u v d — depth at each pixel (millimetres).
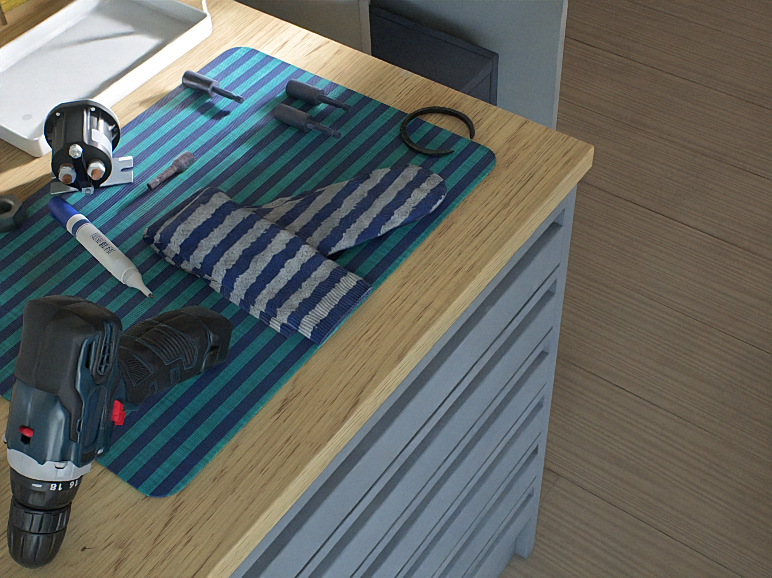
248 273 852
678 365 1720
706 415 1653
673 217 1944
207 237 866
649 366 1721
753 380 1694
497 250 890
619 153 2067
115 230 921
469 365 968
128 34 1115
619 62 2260
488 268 883
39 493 675
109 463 762
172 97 1043
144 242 910
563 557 1503
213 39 1108
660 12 2375
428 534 1082
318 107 1023
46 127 942
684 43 2295
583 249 1900
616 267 1868
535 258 995
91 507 741
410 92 1036
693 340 1753
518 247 920
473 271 875
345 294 846
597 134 2107
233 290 850
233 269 853
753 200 1965
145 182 961
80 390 655
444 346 928
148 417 788
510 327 1017
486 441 1107
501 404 1118
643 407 1668
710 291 1822
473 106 1018
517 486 1285
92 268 892
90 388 660
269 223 878
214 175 964
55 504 682
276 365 816
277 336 835
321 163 969
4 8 1154
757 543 1506
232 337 836
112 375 678
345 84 1049
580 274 1860
